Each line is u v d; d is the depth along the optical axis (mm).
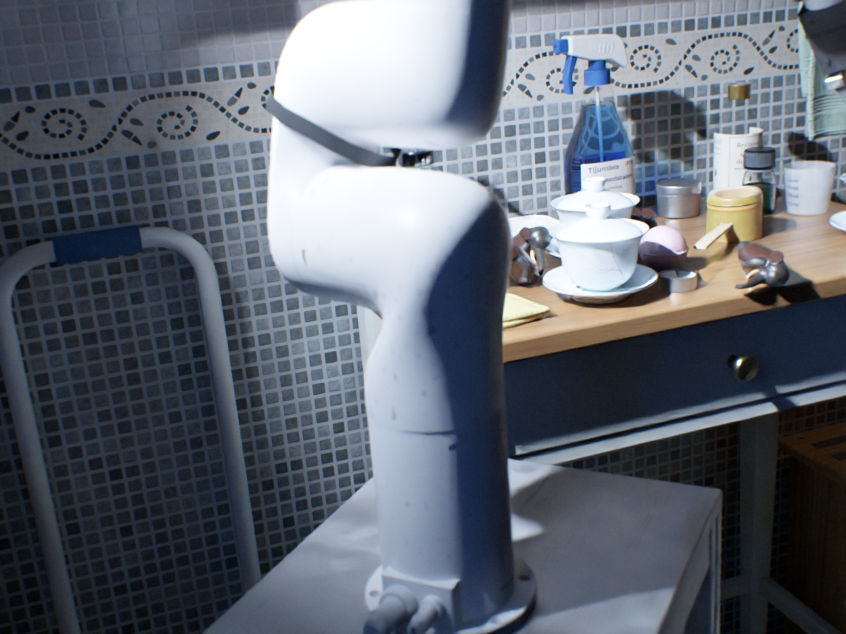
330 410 1404
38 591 1337
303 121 694
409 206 640
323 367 1383
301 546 858
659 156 1465
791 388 1150
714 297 1058
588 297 1041
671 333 1075
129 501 1344
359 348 1392
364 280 664
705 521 848
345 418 1414
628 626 724
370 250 651
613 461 1587
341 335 1378
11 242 1207
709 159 1494
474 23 629
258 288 1322
